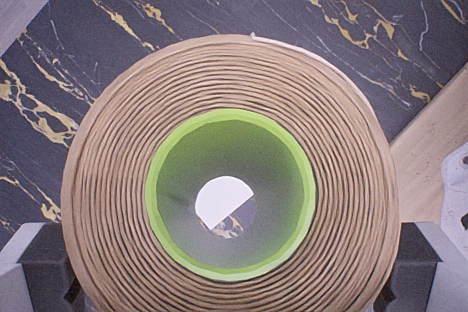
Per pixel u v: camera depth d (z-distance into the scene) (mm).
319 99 82
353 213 78
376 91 439
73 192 79
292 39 439
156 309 76
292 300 75
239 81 82
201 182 166
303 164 77
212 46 83
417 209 435
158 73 82
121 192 79
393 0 432
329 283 76
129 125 80
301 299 76
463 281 77
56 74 450
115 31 445
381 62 437
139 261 77
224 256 99
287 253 74
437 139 429
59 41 448
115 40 445
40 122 455
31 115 455
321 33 437
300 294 75
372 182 79
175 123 80
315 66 82
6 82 453
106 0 443
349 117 80
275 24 438
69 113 453
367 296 76
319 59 83
